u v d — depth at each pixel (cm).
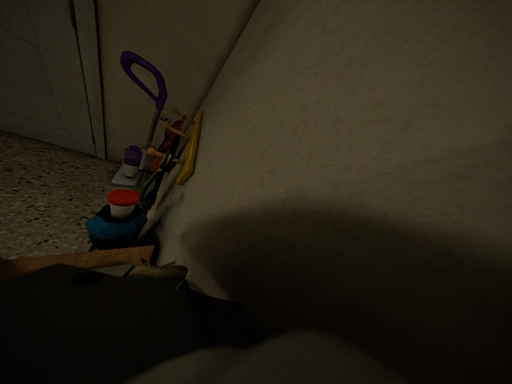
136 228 26.8
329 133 7.0
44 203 69.2
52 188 74.3
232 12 45.9
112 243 30.7
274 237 7.3
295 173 7.8
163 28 47.2
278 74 14.1
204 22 47.1
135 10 42.9
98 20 43.7
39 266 15.9
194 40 50.9
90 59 51.2
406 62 5.5
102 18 43.5
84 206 79.5
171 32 48.3
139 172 114.2
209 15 45.9
